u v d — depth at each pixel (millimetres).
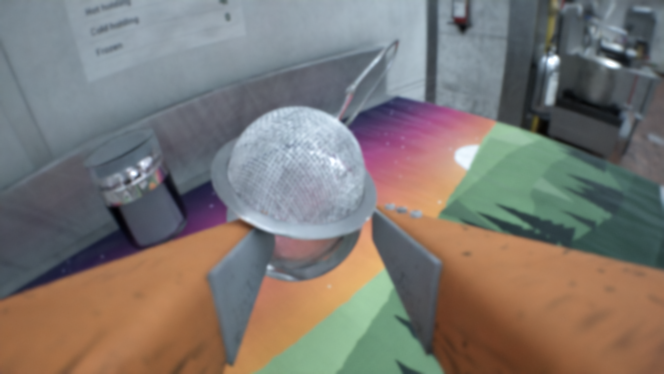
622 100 1745
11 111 188
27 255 225
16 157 208
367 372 151
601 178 276
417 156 348
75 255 247
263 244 81
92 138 270
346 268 218
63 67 216
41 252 238
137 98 293
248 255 64
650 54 5808
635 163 1821
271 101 399
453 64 2291
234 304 50
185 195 325
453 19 1977
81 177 254
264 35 375
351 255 229
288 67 398
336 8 435
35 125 213
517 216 243
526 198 263
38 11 173
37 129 216
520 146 352
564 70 2059
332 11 432
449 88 2444
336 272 216
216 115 350
